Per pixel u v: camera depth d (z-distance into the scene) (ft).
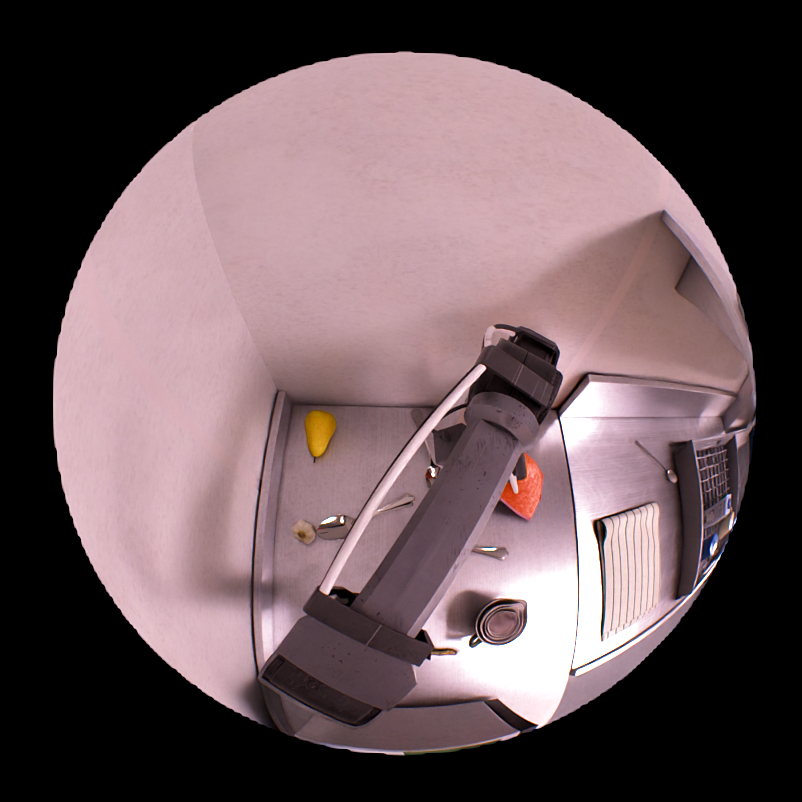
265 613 1.502
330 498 2.043
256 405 1.867
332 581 0.490
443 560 0.553
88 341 0.475
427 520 0.593
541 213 1.052
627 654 3.108
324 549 1.871
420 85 0.585
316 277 1.393
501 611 1.515
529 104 0.589
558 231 1.116
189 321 1.072
